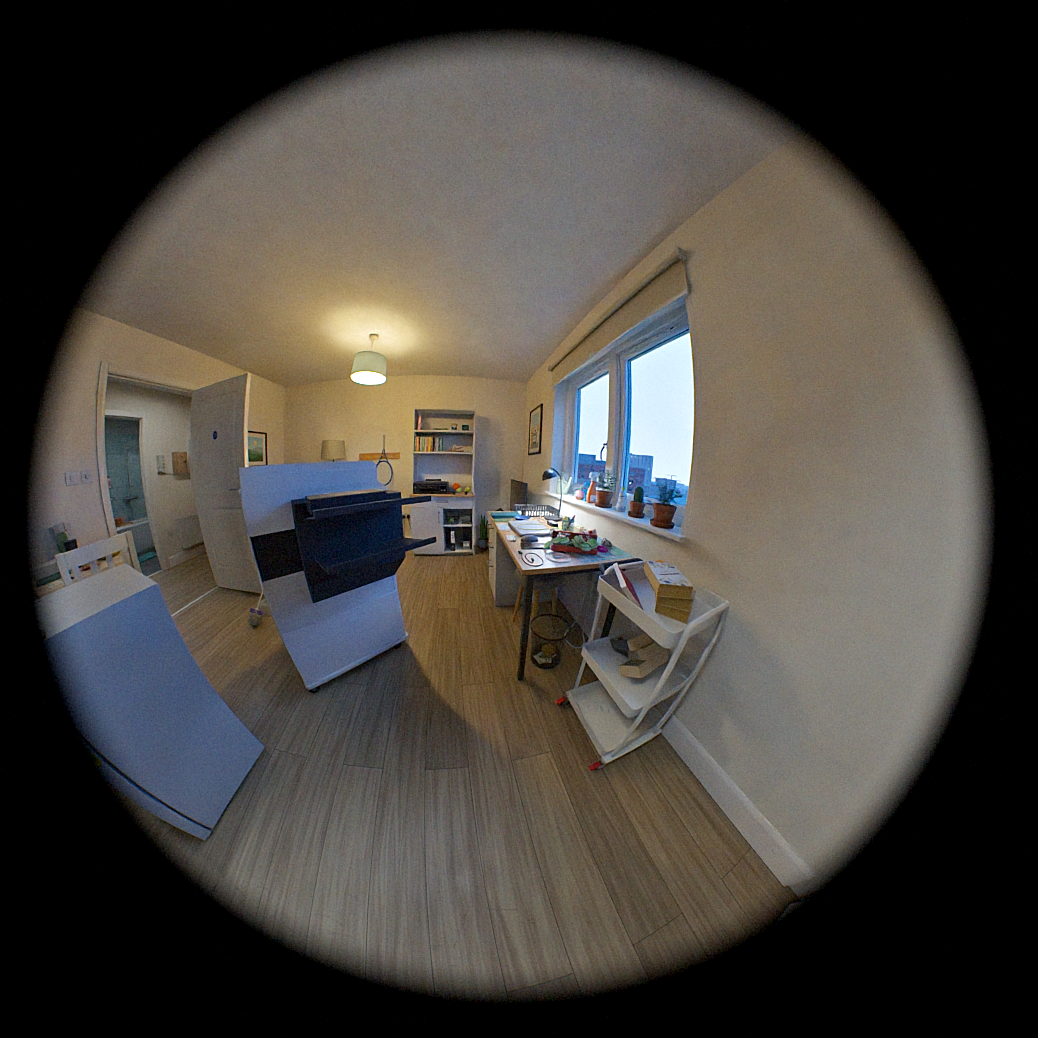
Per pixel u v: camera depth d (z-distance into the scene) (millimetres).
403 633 1213
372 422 2564
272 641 941
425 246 689
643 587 738
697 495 702
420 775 521
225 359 986
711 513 643
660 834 256
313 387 2220
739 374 460
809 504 310
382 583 1073
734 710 413
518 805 445
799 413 306
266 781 257
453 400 2747
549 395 2132
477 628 1501
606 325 1087
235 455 1076
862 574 162
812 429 279
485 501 3153
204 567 1381
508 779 547
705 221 299
